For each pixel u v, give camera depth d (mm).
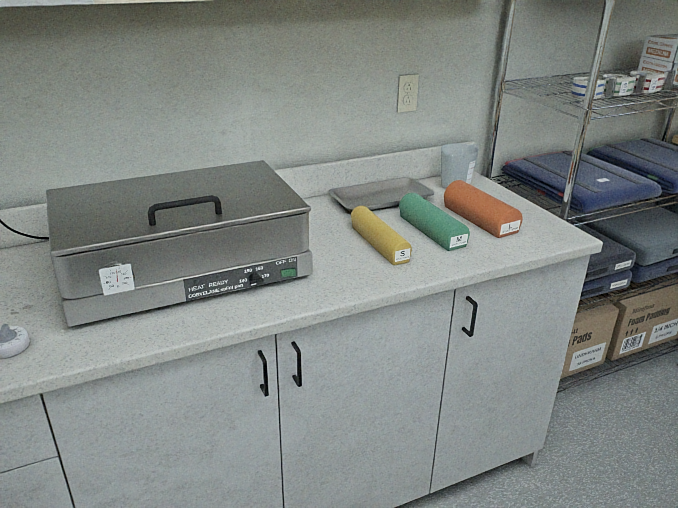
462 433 1771
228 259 1294
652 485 2003
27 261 1473
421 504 1925
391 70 1817
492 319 1595
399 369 1528
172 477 1367
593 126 2283
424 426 1678
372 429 1589
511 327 1645
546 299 1655
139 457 1301
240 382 1327
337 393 1472
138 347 1179
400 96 1865
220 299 1334
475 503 1931
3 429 1134
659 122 2430
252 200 1353
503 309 1596
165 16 1487
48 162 1524
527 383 1797
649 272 2171
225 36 1569
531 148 2199
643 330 2355
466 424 1759
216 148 1694
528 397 1833
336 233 1629
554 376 1842
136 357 1156
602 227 2277
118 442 1260
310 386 1423
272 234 1312
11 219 1507
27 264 1460
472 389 1696
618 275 2105
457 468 1842
